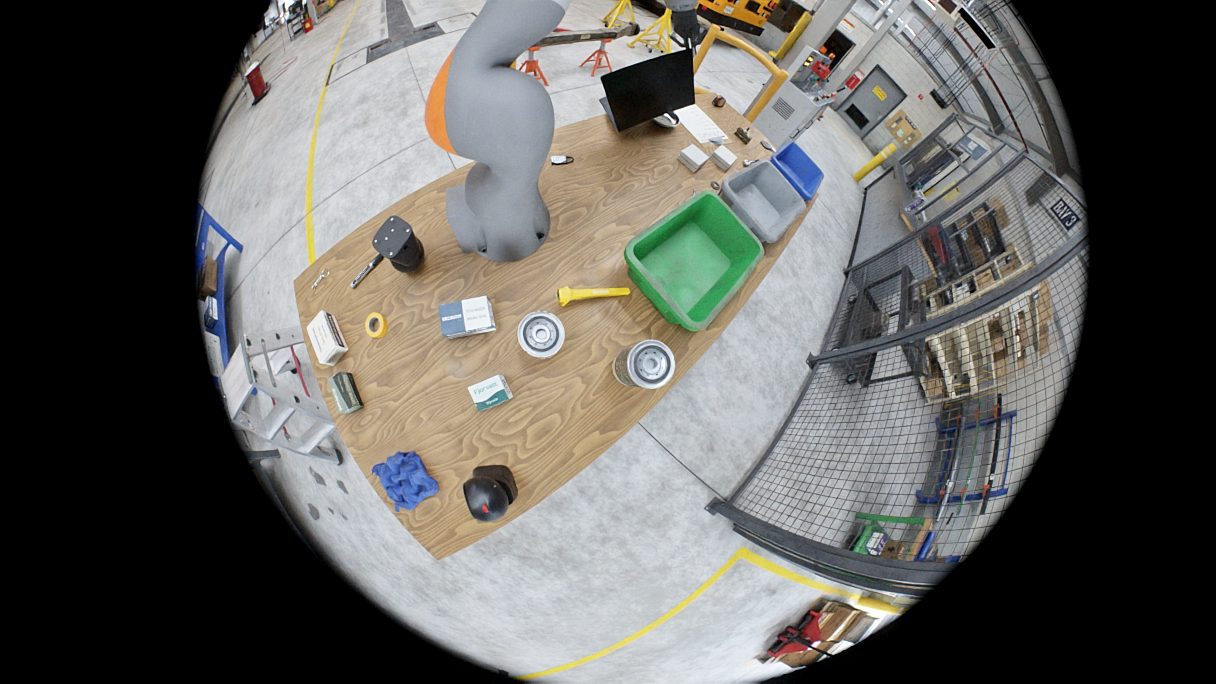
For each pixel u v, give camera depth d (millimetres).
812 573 784
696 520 1043
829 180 3339
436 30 2330
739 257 824
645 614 579
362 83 1556
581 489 1004
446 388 454
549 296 635
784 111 2152
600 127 963
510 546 702
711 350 1587
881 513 1200
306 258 862
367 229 514
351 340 388
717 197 791
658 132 1057
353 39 1806
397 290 496
